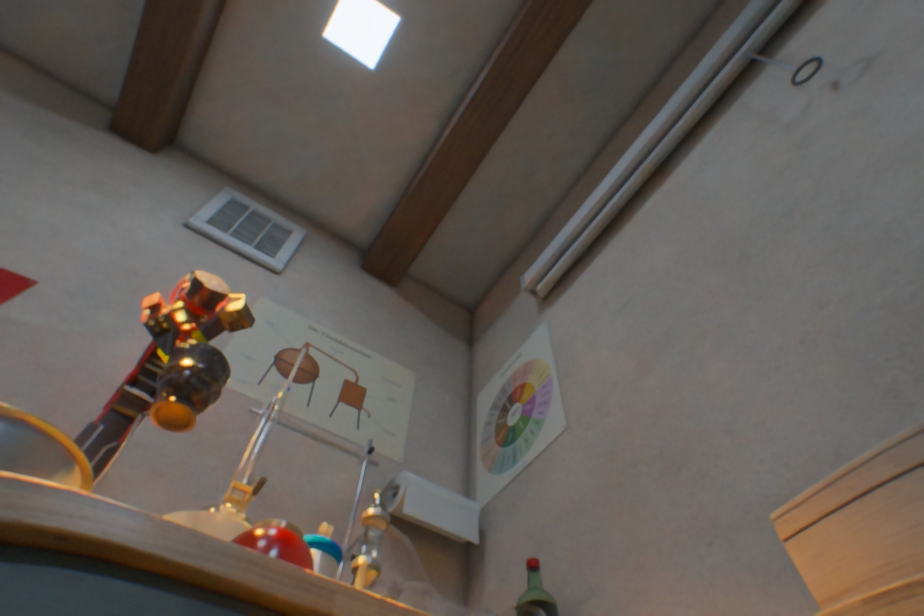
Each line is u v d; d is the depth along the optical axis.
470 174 2.061
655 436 1.102
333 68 2.009
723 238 1.229
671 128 1.600
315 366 1.701
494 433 1.727
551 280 1.814
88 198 1.671
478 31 1.941
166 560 0.545
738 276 1.126
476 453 1.774
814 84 1.221
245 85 2.042
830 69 1.201
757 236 1.136
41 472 0.637
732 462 0.913
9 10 1.946
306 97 2.065
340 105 2.079
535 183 2.237
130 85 1.900
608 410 1.278
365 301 2.123
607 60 1.988
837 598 0.352
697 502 0.934
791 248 1.037
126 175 1.852
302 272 2.026
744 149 1.329
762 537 0.802
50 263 1.423
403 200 2.127
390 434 1.672
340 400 1.656
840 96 1.130
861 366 0.802
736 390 0.982
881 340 0.796
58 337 1.285
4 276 1.328
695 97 1.553
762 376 0.948
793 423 0.851
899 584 0.306
